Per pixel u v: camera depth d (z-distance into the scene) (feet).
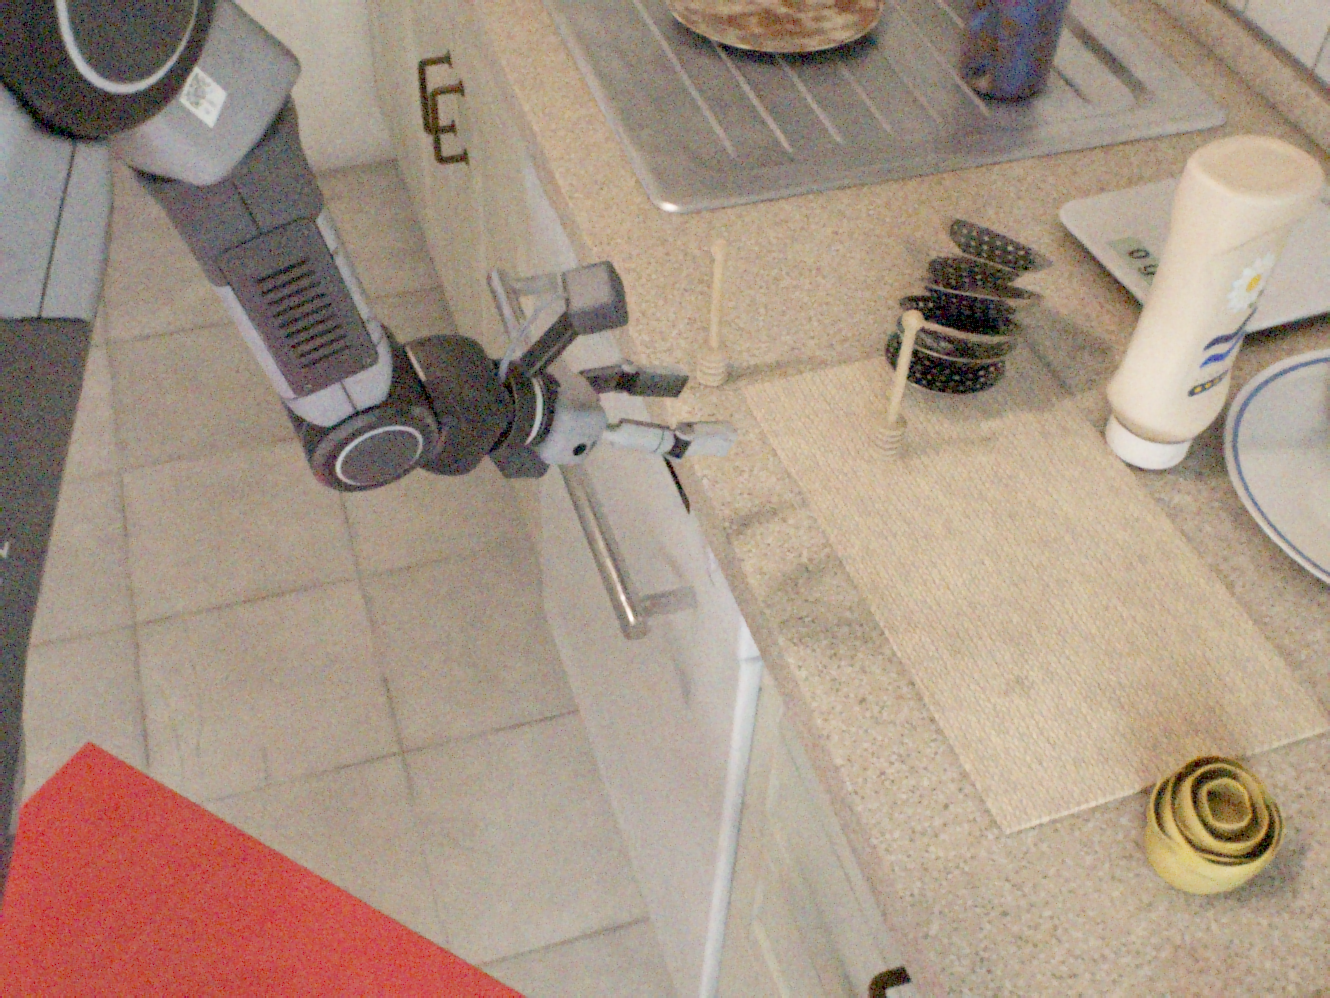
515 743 6.007
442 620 6.447
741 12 4.283
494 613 6.482
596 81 3.999
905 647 2.662
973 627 2.699
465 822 5.744
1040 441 3.051
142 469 7.046
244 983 2.788
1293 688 2.620
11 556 1.359
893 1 4.396
